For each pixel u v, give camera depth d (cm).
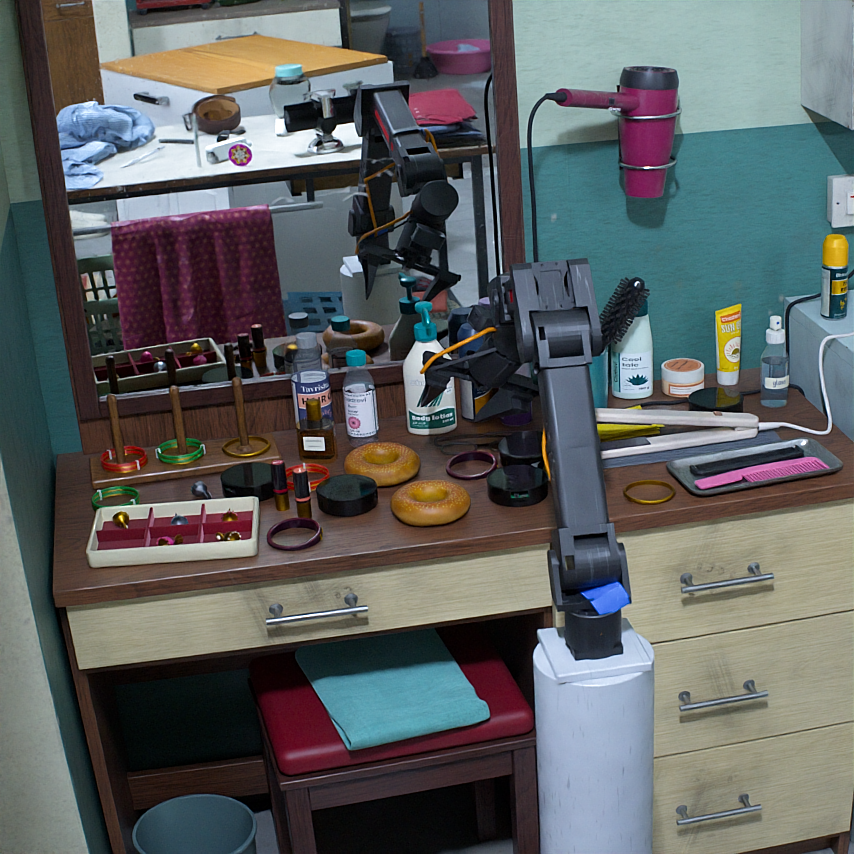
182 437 231.8
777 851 249.3
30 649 183.6
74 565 206.6
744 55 237.4
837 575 223.5
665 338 253.5
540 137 236.7
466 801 270.5
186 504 216.9
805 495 215.3
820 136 244.8
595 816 180.8
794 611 224.5
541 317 178.0
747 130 242.2
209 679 262.6
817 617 225.9
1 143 222.1
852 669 230.8
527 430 239.0
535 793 226.8
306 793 217.4
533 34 230.3
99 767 215.7
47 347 235.2
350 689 224.4
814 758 236.3
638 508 213.1
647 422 225.7
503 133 230.5
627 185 233.4
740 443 229.5
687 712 228.0
